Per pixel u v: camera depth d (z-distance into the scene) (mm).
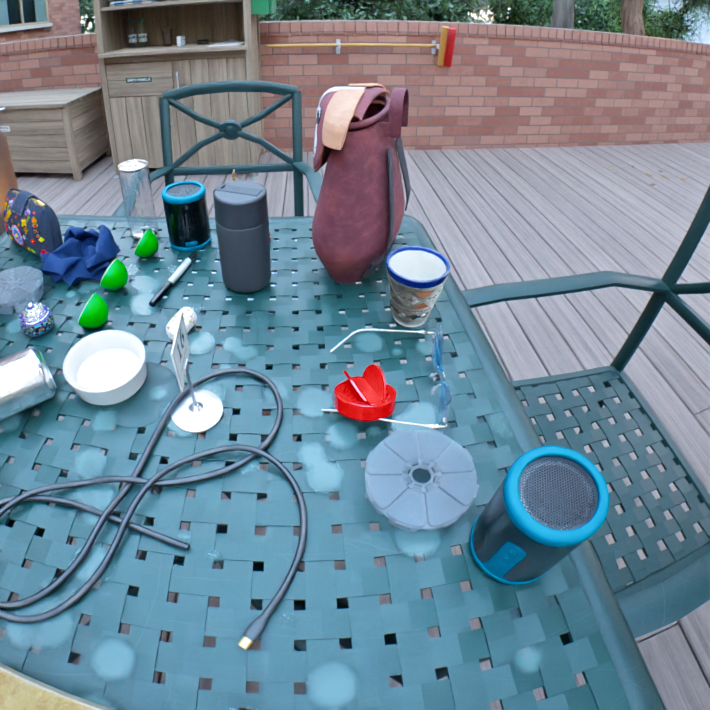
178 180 2815
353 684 134
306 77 3151
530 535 168
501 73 3077
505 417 356
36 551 213
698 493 345
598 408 582
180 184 740
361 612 189
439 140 3269
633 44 2920
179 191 711
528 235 1951
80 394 379
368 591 206
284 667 149
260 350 485
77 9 8829
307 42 3068
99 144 3141
